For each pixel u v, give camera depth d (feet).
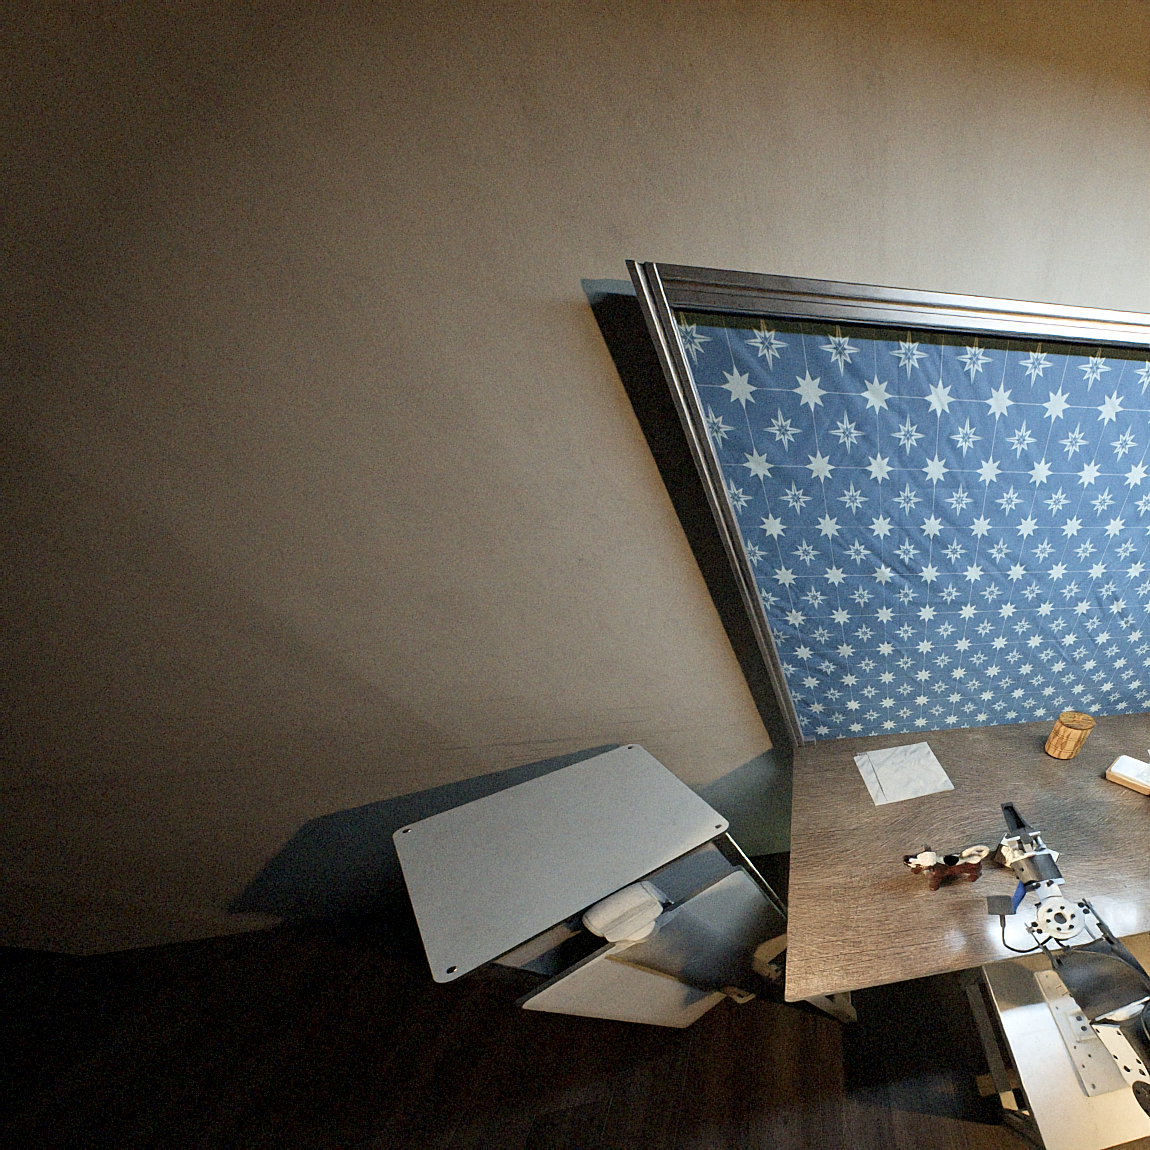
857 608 2.587
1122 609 2.979
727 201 1.395
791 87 1.258
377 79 1.129
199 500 1.709
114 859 3.167
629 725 3.141
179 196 1.202
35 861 3.028
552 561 2.151
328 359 1.489
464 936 1.844
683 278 1.382
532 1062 3.490
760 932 2.991
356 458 1.704
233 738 2.575
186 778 2.733
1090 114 1.403
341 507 1.815
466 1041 3.598
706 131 1.287
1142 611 3.028
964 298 1.535
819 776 3.153
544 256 1.408
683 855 2.260
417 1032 3.642
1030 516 2.316
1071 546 2.508
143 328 1.362
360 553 1.960
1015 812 1.795
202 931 4.159
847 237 1.506
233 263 1.303
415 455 1.732
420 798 3.306
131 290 1.304
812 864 2.487
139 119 1.109
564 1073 3.436
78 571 1.808
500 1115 3.212
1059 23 1.263
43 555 1.745
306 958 4.125
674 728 3.259
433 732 2.837
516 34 1.120
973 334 1.676
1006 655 3.139
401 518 1.887
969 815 2.859
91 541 1.741
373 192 1.256
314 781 2.963
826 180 1.401
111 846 3.060
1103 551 2.575
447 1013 3.768
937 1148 3.129
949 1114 3.292
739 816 4.477
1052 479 2.179
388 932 4.363
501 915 1.930
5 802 2.608
